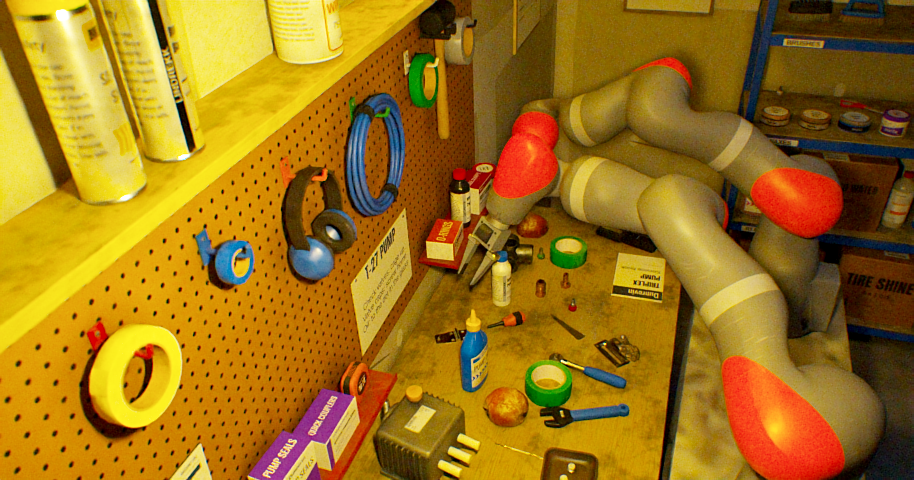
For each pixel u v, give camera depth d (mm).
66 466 782
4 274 614
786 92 3026
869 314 3031
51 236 662
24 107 692
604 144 3440
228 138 827
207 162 778
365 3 1286
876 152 2615
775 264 1756
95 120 661
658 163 3404
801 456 1036
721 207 1293
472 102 2050
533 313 1950
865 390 1079
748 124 1647
